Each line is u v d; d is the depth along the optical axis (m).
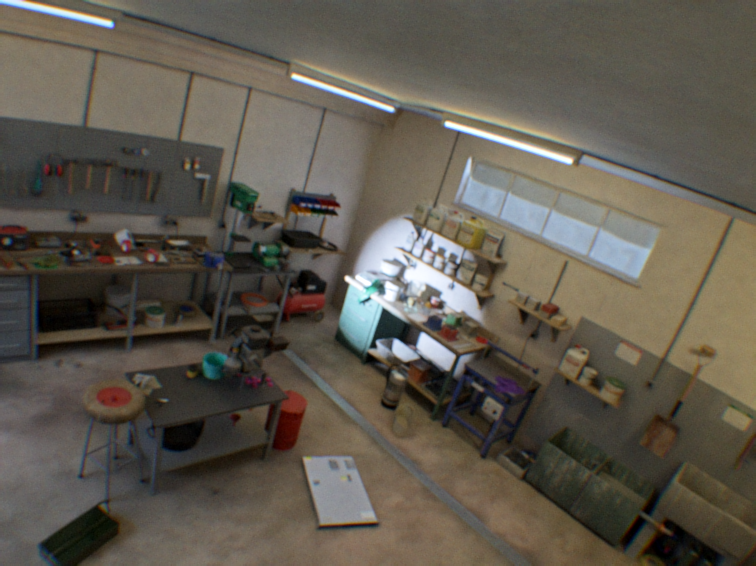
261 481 3.352
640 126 1.386
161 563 2.473
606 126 1.644
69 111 3.579
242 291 5.636
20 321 3.440
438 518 3.530
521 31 0.870
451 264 5.150
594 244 4.345
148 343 4.514
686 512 3.257
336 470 3.653
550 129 2.417
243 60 4.159
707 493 3.545
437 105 3.342
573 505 3.927
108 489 2.692
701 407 3.637
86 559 2.309
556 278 4.536
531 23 0.798
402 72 2.100
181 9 1.882
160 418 2.751
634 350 4.028
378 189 6.151
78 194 3.937
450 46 1.227
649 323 3.939
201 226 4.961
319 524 3.092
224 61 4.087
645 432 3.858
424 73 1.912
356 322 5.573
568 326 4.369
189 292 5.212
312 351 5.425
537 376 4.712
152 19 2.579
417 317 5.026
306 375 4.908
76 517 2.527
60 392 3.450
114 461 3.041
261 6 1.400
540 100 1.616
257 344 3.208
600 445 4.262
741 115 0.820
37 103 3.372
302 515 3.174
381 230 6.143
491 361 4.779
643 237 4.041
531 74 1.238
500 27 0.892
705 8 0.474
